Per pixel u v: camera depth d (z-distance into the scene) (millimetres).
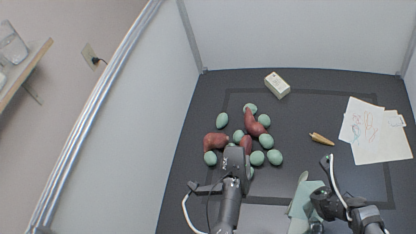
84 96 1075
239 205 691
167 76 1057
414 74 1258
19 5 689
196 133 1229
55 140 911
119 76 725
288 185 1097
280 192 1082
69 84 972
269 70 1431
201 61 1390
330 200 789
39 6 771
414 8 1085
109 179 703
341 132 1224
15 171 725
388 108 1304
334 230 1007
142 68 855
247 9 1146
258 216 1034
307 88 1360
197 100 1335
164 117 1058
